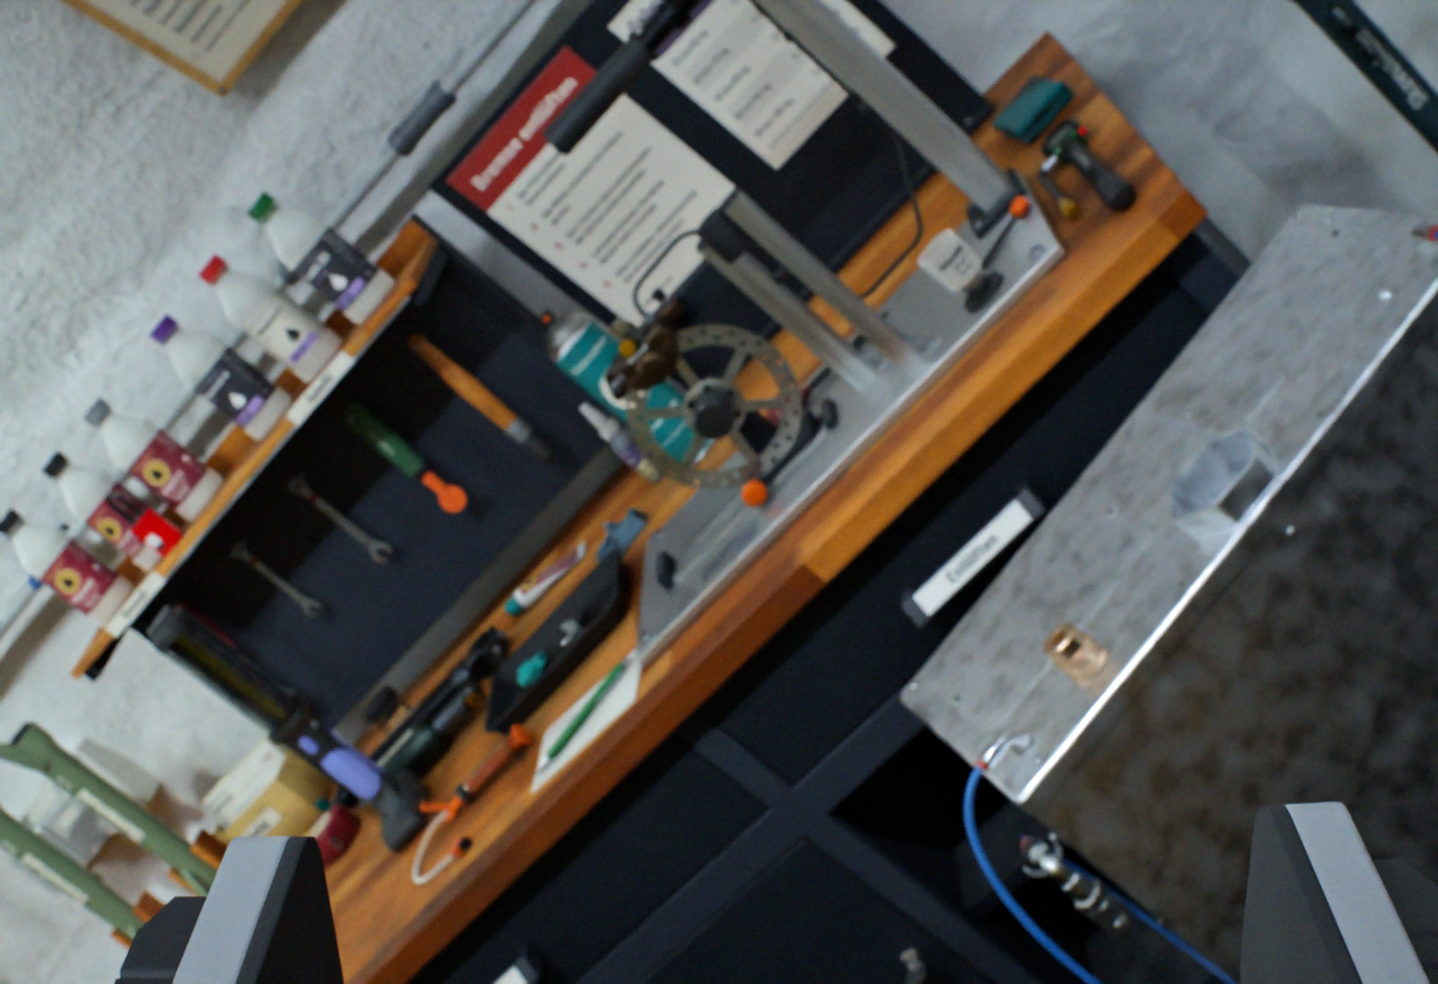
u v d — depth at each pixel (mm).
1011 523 1618
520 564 2503
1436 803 1171
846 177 2147
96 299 2227
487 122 2076
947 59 2241
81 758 2556
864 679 1720
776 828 1784
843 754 1751
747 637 1668
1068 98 1897
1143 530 1203
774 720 1738
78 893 2321
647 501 2171
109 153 2112
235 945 147
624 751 1716
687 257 2179
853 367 1772
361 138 2182
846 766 1756
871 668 1716
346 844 2204
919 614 1652
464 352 2193
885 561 1673
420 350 2153
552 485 2259
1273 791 1144
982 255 1758
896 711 1732
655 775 1763
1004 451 1630
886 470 1622
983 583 1681
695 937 1837
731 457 1973
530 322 2174
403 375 2205
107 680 2539
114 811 2273
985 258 1726
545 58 2048
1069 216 1646
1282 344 1215
